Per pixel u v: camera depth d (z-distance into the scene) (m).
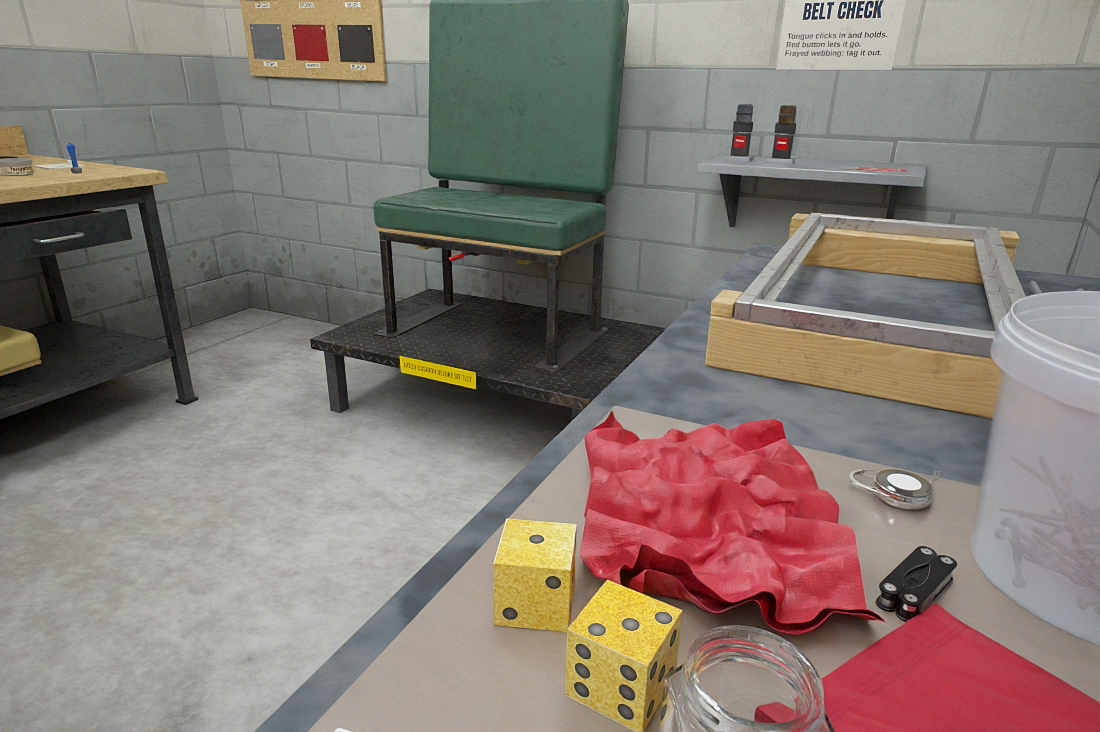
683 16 2.415
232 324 3.584
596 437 0.663
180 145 3.310
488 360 2.413
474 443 2.491
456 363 2.383
